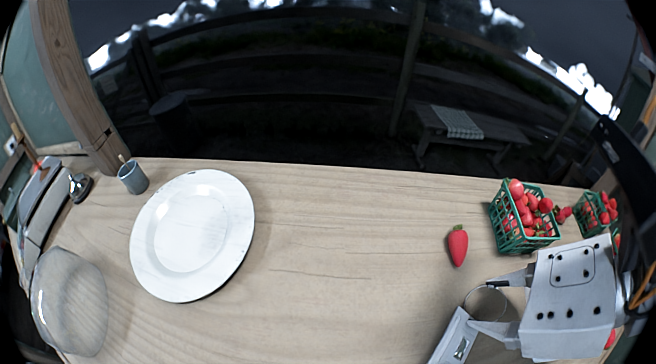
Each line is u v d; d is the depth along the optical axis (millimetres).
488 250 226
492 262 213
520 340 82
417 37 1130
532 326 76
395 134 1816
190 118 1578
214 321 171
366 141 1818
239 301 191
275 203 282
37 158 397
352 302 196
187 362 131
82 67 161
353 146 1764
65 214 222
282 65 3290
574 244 91
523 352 79
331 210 276
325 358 154
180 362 128
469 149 1788
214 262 205
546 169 1676
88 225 221
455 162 1668
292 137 1840
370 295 201
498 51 1087
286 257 230
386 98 1624
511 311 161
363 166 1603
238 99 1715
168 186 275
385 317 183
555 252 108
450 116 1353
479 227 253
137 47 1115
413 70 1397
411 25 1090
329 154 1690
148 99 1554
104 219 237
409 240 245
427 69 1368
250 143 1784
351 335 171
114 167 302
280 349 159
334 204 283
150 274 181
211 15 6108
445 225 258
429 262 223
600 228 161
